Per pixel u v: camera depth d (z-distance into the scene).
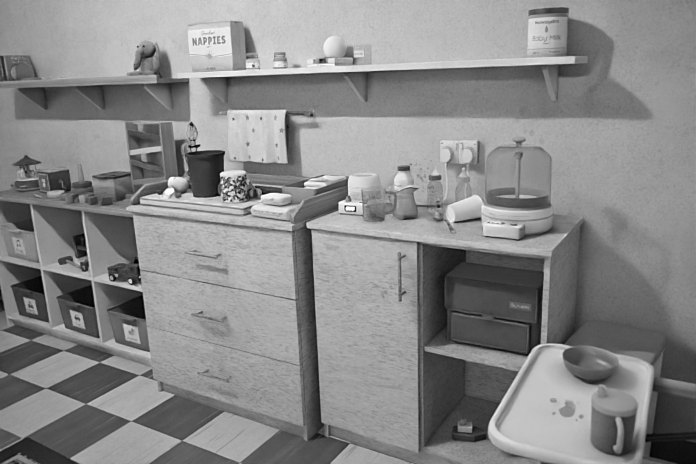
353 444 2.368
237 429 2.492
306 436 2.392
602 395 1.013
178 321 2.602
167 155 2.933
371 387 2.220
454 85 2.281
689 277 2.016
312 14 2.525
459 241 1.895
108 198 3.033
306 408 2.365
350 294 2.173
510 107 2.193
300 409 2.347
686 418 2.122
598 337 2.003
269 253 2.247
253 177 2.846
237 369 2.480
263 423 2.520
